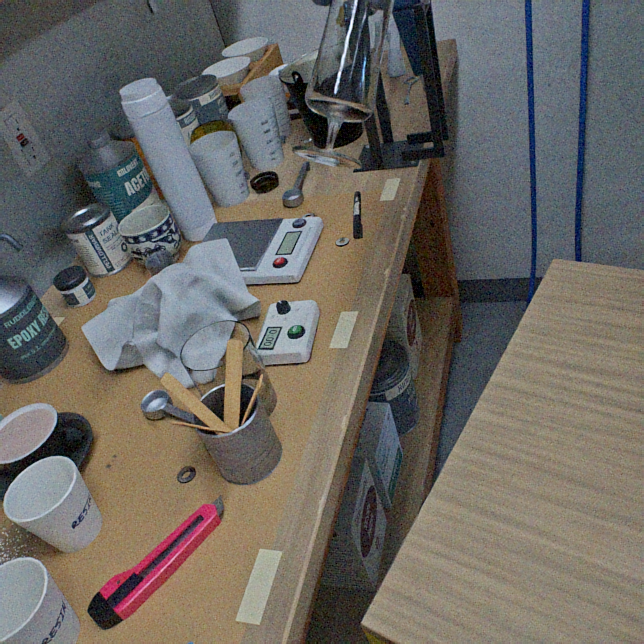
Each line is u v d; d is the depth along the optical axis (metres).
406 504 1.406
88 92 1.234
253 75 1.509
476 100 1.675
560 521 0.584
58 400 0.869
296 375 0.786
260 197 1.170
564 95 1.608
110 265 1.082
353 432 0.730
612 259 1.896
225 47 1.767
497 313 2.081
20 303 0.866
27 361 0.898
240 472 0.664
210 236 1.043
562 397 0.688
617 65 1.529
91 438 0.767
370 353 0.800
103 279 1.089
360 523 1.189
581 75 1.437
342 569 1.242
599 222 1.824
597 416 0.659
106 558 0.652
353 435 0.729
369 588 1.272
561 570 0.551
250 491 0.670
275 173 1.187
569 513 0.588
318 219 1.010
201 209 1.069
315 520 0.623
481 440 0.673
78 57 1.209
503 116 1.685
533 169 1.726
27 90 1.091
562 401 0.685
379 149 1.103
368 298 0.865
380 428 1.343
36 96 1.110
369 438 1.331
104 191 1.105
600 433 0.643
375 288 0.877
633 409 0.654
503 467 0.642
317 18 1.636
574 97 1.605
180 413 0.761
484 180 1.827
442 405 1.687
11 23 1.061
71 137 1.189
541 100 1.631
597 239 1.863
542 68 1.578
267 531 0.628
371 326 0.820
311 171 1.197
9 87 1.055
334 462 0.672
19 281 0.889
